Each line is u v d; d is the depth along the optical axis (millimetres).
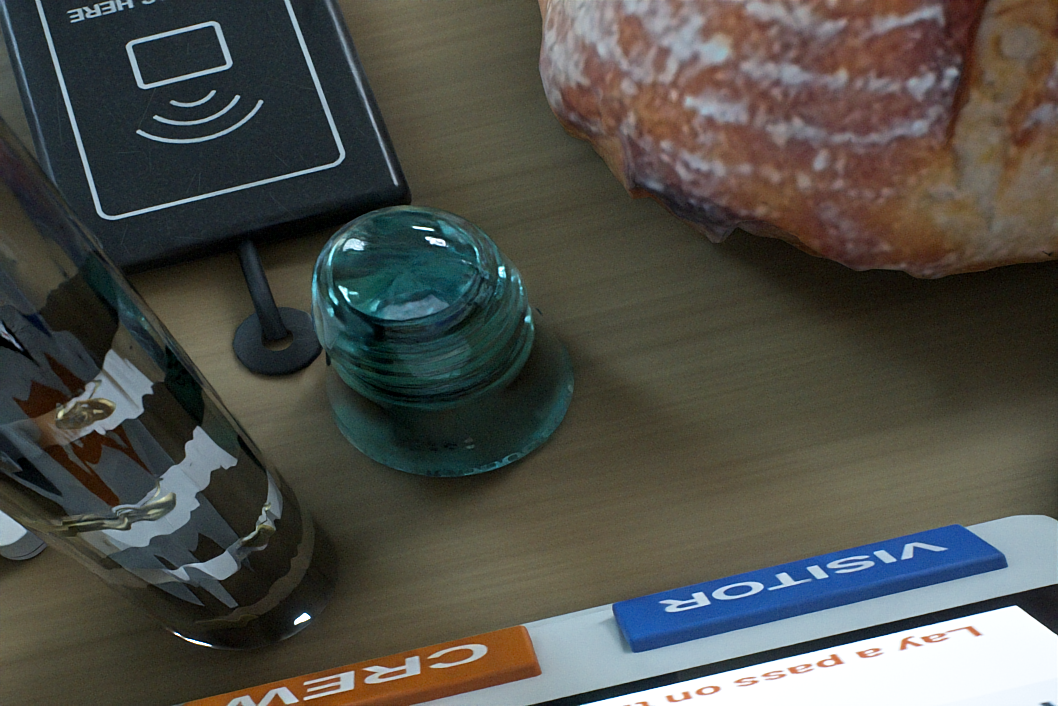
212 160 473
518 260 464
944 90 386
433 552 436
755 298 452
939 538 348
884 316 445
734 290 453
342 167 467
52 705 433
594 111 437
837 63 393
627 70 420
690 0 405
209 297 471
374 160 466
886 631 311
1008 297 443
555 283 460
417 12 498
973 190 404
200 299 471
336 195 464
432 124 483
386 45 495
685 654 326
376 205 465
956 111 390
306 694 347
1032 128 393
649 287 457
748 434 438
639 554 429
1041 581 319
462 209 472
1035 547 339
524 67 487
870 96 393
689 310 453
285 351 460
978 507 424
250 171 470
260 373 461
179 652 434
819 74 395
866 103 394
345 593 435
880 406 436
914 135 394
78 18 496
